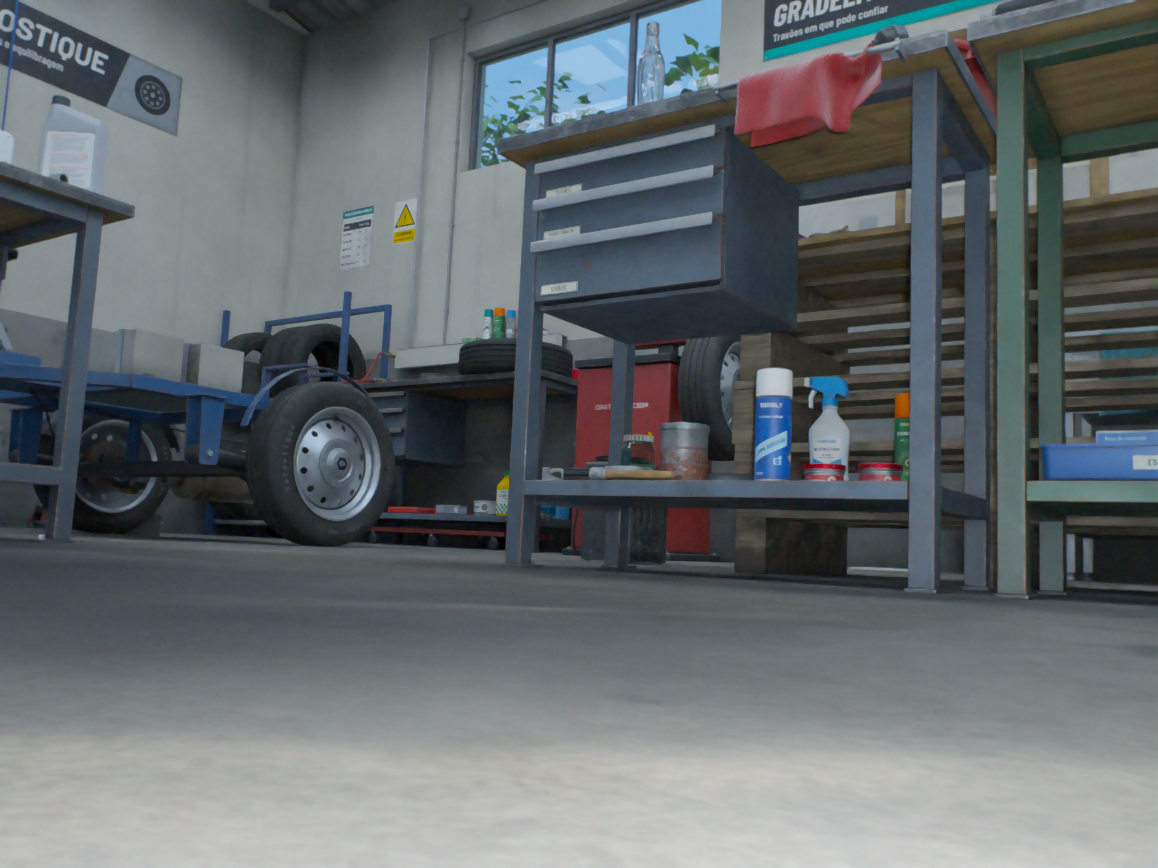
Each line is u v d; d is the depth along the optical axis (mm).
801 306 2564
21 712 256
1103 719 329
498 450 5722
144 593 715
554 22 5864
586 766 223
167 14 6264
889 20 4675
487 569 1679
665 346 4575
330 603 701
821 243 2297
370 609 662
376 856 154
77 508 4226
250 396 3624
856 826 184
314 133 7015
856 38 4761
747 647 519
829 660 473
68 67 5715
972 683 409
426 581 1118
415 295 6254
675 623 662
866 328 4567
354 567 1473
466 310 5992
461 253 6071
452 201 6138
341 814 176
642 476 1829
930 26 4563
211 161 6509
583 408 4382
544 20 5910
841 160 1983
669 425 1933
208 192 6485
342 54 6942
